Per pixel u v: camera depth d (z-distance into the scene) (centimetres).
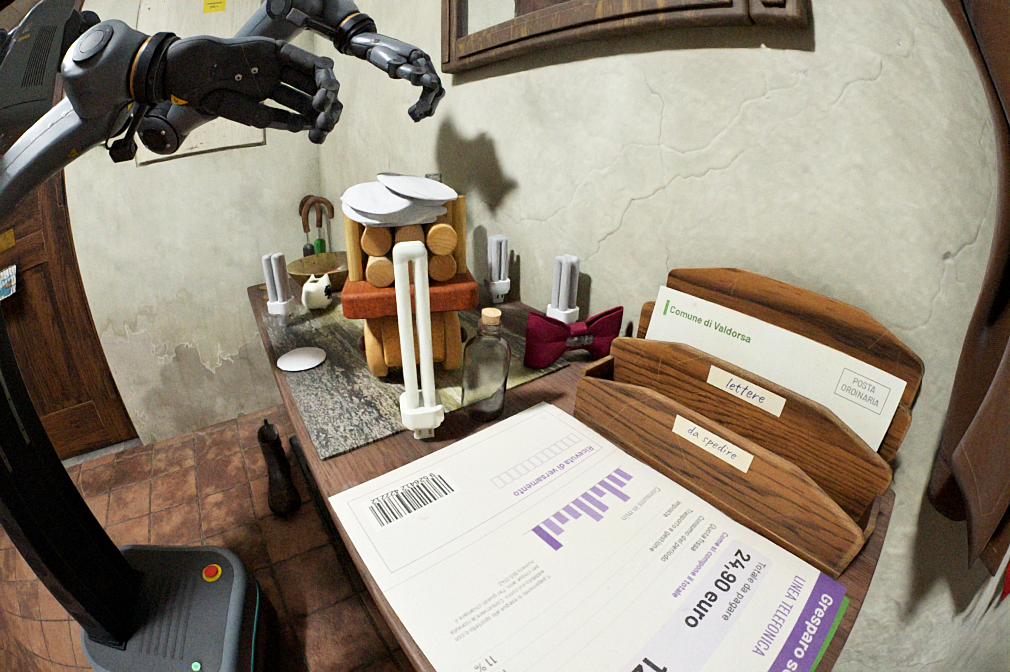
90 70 16.9
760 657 15.0
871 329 23.7
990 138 9.0
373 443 32.9
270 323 54.5
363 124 99.1
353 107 102.8
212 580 67.8
